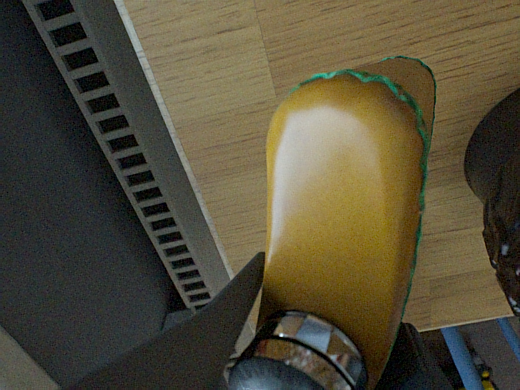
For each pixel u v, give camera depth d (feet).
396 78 0.195
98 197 1.305
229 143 0.762
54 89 1.194
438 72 0.687
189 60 0.671
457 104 0.721
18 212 0.923
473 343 5.016
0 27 1.013
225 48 0.660
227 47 0.660
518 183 0.527
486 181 0.695
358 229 0.167
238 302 0.186
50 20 1.000
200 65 0.676
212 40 0.653
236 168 0.794
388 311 0.176
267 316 0.211
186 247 1.469
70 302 1.035
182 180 1.398
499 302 1.032
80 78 1.106
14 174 0.939
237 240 0.902
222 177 0.805
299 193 0.175
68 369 0.968
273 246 0.195
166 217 1.363
